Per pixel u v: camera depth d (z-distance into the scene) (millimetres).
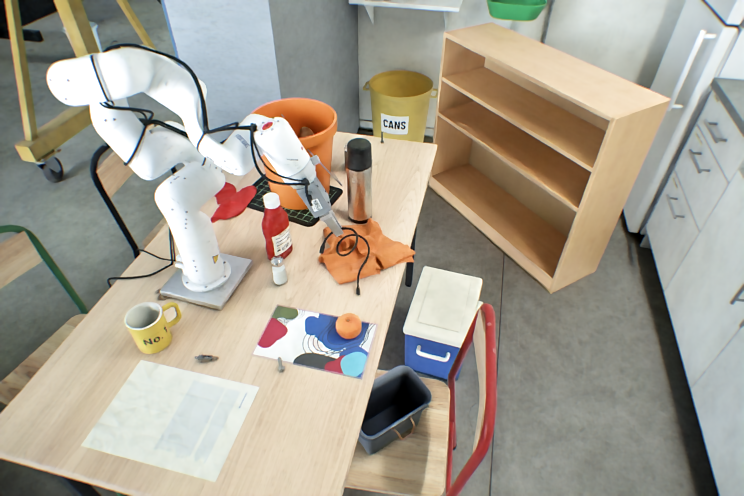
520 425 1792
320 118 1531
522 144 2331
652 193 2370
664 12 2550
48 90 3896
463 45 2229
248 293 1286
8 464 1683
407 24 2903
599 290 2294
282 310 1241
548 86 1882
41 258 1470
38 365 1451
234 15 1830
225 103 2097
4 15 3749
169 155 1097
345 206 1566
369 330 1194
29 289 2292
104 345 1161
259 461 956
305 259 1383
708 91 2024
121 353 1144
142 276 1324
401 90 3160
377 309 1246
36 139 2720
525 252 2364
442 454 1254
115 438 990
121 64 899
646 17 2584
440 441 1279
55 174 2913
